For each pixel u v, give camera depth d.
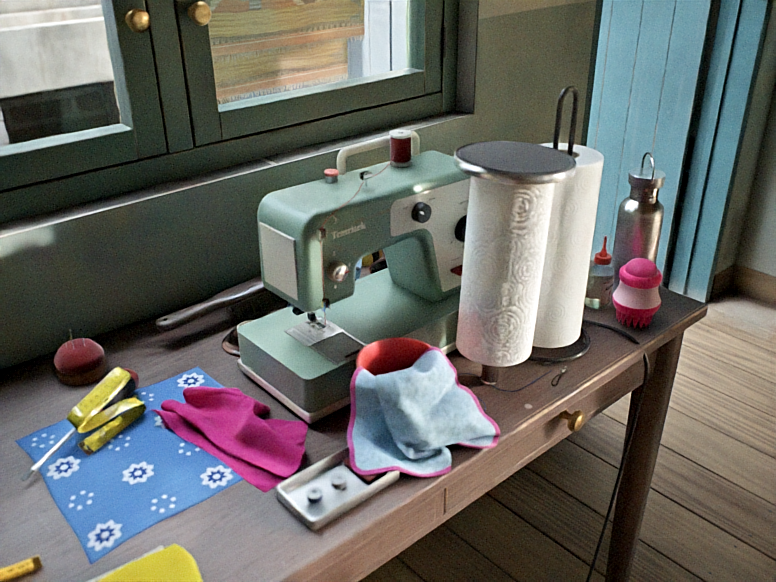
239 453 0.935
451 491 1.000
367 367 0.988
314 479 0.898
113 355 1.150
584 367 1.110
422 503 0.894
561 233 1.036
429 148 1.554
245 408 0.977
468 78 1.589
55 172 1.121
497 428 0.949
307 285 0.945
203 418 0.982
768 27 2.382
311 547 0.809
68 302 1.147
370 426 0.948
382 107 1.502
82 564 0.791
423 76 1.547
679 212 2.979
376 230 0.988
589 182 1.012
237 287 1.251
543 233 0.945
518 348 1.004
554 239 1.042
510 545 1.788
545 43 1.686
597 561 1.743
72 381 1.077
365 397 0.925
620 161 2.863
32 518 0.850
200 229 1.258
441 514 1.007
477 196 0.931
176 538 0.822
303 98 1.369
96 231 1.138
